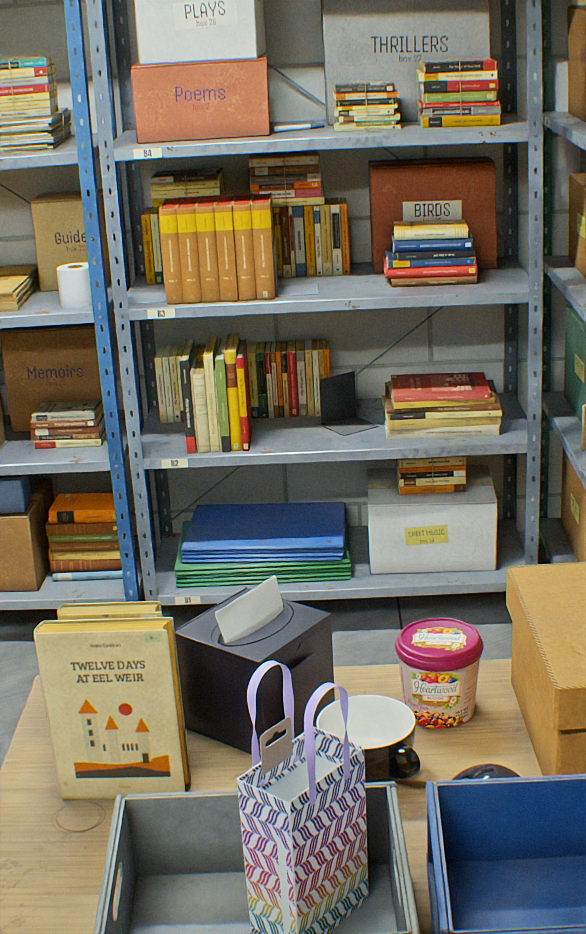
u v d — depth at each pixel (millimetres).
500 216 3593
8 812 1499
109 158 3104
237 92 3119
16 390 3614
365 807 1261
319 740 1275
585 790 1314
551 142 3488
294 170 3388
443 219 3419
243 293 3255
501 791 1318
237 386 3359
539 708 1512
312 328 3728
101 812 1494
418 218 3420
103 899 1170
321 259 3469
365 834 1273
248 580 3592
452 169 3369
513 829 1336
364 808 1260
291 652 1581
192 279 3244
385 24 3221
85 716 1474
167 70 3095
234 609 1601
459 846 1347
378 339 3737
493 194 3391
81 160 3107
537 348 3266
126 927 1261
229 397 3366
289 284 3413
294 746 1256
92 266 3207
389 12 3209
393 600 3796
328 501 3931
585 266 3290
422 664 1586
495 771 1464
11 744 1641
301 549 3559
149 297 3350
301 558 3565
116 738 1485
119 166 3533
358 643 3563
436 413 3415
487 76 3125
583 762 1425
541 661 1453
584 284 3261
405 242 3284
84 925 1303
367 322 3718
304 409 3650
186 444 3411
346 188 3573
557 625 1516
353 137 3078
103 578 3665
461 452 3380
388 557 3588
